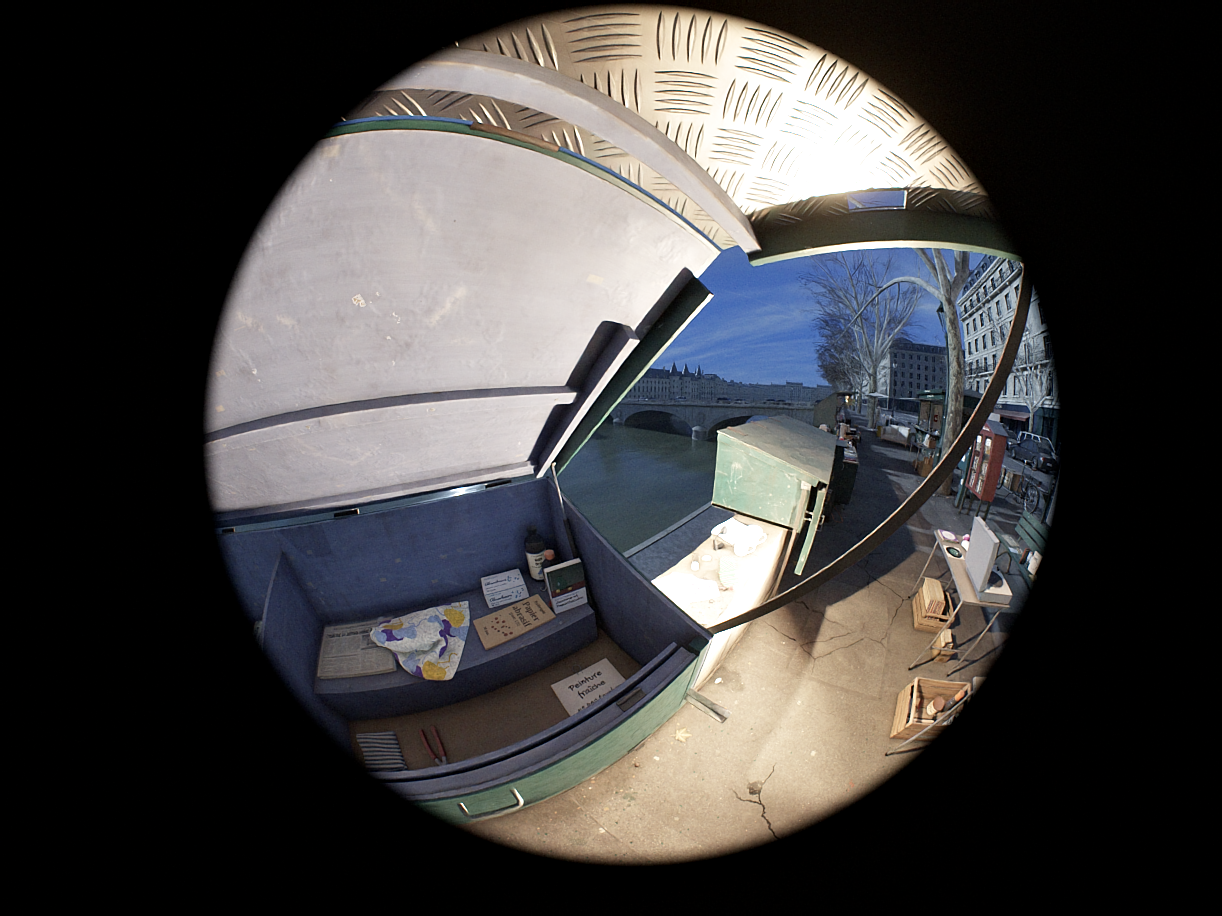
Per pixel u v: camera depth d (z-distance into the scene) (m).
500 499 0.693
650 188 0.172
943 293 1.847
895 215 0.094
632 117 0.079
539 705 0.384
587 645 0.625
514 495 0.725
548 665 0.523
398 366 0.220
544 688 0.444
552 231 0.189
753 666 1.059
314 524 0.272
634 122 0.081
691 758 0.514
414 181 0.076
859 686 0.584
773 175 0.126
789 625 1.322
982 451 1.229
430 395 0.287
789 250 0.206
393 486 0.421
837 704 0.549
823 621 1.247
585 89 0.051
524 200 0.146
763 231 0.221
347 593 0.317
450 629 0.447
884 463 4.824
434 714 0.240
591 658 0.574
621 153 0.124
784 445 1.589
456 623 0.473
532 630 0.527
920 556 1.405
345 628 0.252
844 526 2.491
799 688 0.783
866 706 0.417
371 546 0.404
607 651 0.606
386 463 0.350
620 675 0.515
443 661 0.340
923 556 1.378
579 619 0.590
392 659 0.265
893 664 0.571
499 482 0.716
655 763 0.505
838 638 1.036
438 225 0.124
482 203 0.130
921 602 0.805
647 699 0.257
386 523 0.444
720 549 1.197
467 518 0.621
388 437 0.303
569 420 0.521
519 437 0.541
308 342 0.102
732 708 0.790
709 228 0.237
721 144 0.104
